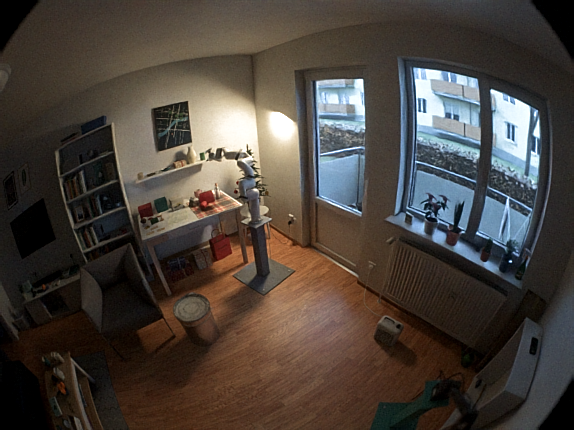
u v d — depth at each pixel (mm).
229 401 1287
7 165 753
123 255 1850
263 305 2222
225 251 2938
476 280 1157
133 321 1489
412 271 1664
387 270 1931
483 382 837
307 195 2808
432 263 1480
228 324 2009
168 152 2469
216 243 2808
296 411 1213
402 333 1725
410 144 1574
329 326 1937
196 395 1299
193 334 1675
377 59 1358
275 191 3170
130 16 563
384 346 1646
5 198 837
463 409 325
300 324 1988
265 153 3071
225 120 2746
